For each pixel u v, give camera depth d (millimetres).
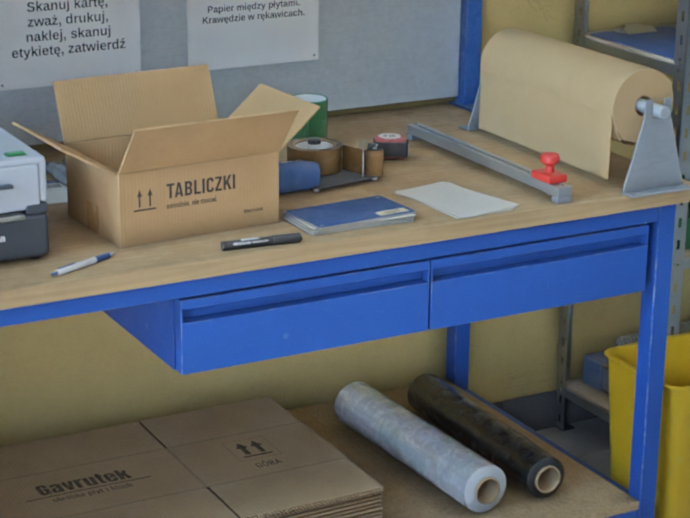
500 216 3158
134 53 3565
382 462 3722
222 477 3420
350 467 3469
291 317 3044
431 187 3320
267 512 3279
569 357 4374
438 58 3914
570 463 3726
